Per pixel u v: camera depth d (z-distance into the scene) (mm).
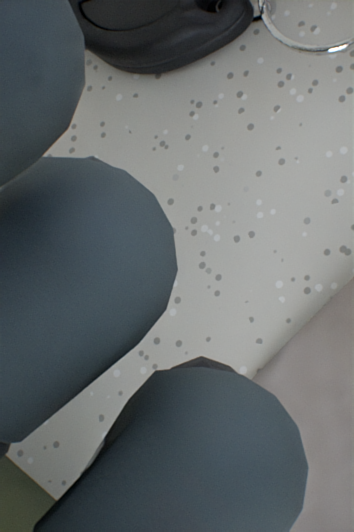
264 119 210
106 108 226
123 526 78
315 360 190
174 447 79
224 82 216
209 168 213
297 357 192
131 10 216
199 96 218
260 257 204
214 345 203
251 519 79
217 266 207
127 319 81
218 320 204
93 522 79
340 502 183
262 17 208
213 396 81
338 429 186
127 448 80
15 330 78
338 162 202
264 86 212
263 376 195
